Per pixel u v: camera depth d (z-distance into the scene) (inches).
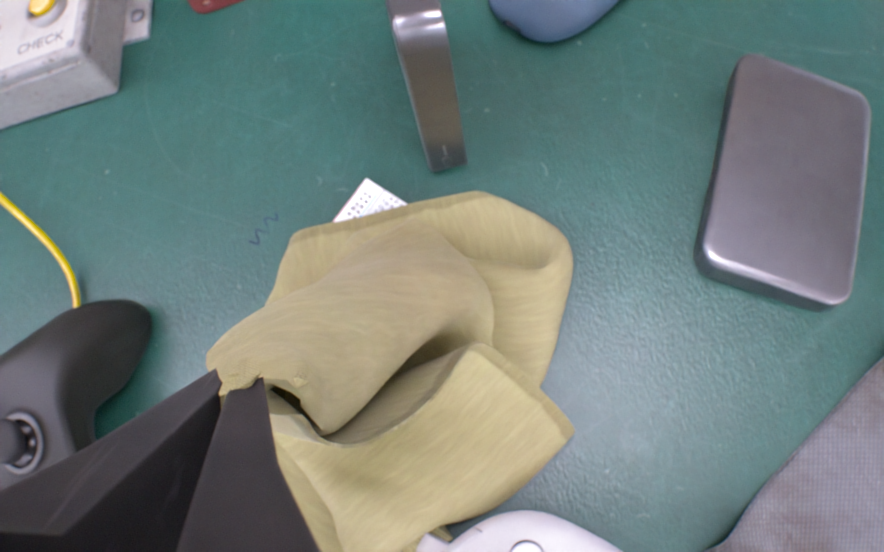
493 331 10.23
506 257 10.69
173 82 12.87
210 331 11.34
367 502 9.08
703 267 10.45
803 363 10.06
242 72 12.72
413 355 9.75
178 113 12.64
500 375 9.90
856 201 10.05
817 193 10.17
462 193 11.19
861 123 10.41
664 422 10.11
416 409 7.60
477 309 9.51
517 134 11.70
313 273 10.75
